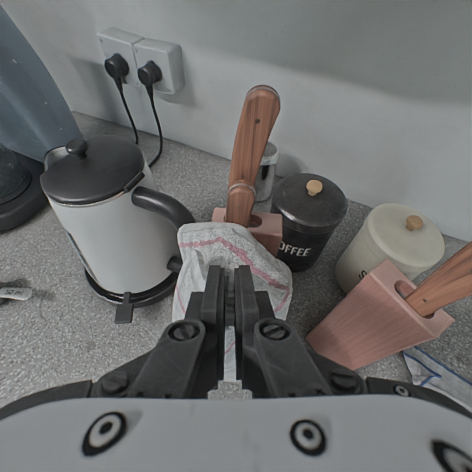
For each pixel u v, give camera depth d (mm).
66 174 270
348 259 410
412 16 337
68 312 408
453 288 168
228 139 601
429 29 340
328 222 349
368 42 360
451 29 337
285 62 424
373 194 539
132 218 300
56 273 447
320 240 383
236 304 85
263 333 77
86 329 394
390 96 393
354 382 60
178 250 422
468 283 160
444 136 403
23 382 351
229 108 539
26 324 394
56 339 382
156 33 481
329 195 371
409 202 513
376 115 423
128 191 269
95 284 419
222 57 463
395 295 209
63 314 405
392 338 230
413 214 357
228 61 464
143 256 347
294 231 369
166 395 53
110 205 272
